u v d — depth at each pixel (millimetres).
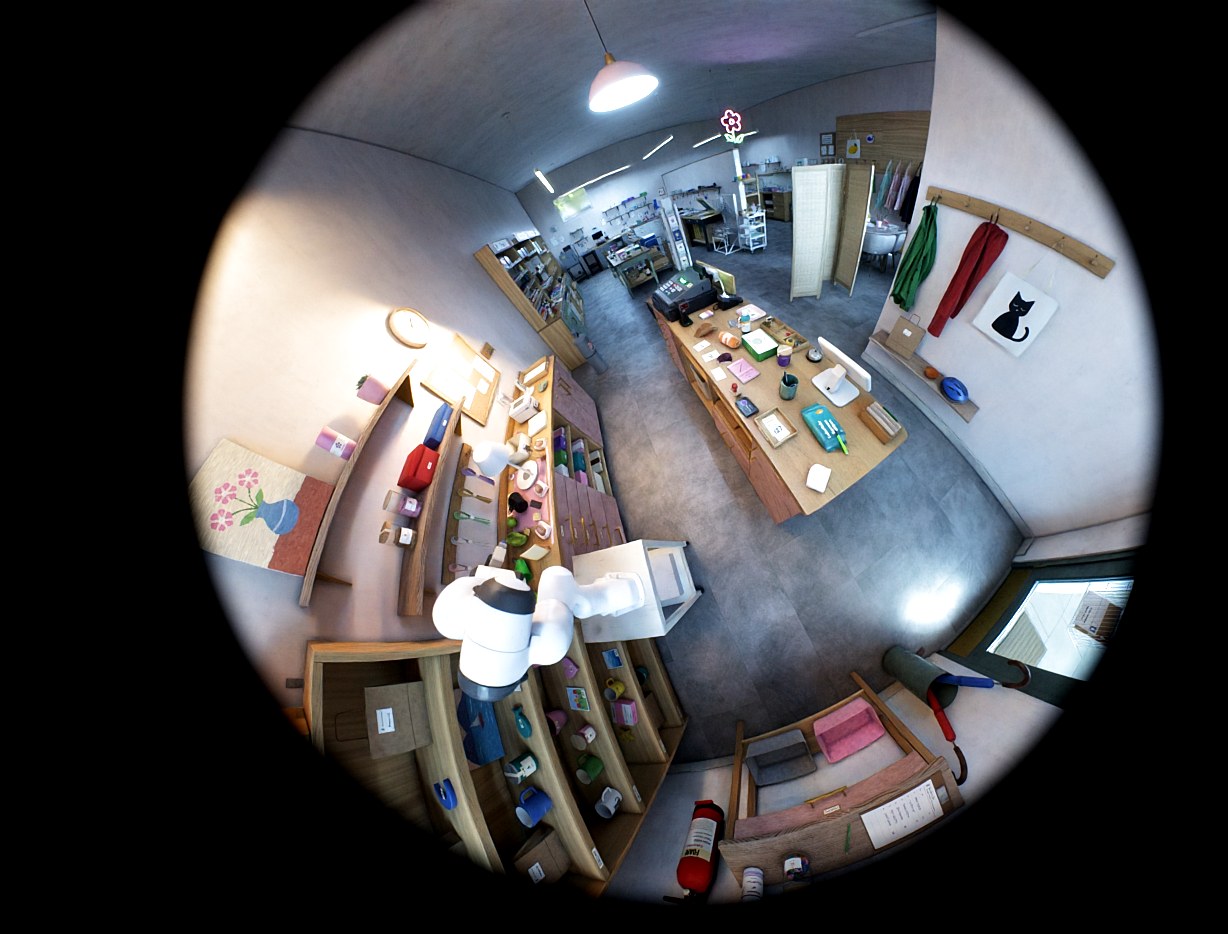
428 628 374
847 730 387
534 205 4466
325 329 323
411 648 204
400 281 749
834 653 788
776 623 1027
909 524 1020
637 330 3349
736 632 1067
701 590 1249
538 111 1266
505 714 308
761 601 1139
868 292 2344
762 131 3464
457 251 1373
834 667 735
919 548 907
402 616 320
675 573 1179
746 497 1570
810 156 3087
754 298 2937
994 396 694
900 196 2086
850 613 895
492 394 1392
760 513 1472
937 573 762
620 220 5761
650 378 2619
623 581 701
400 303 747
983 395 774
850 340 2020
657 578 1163
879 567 973
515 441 1310
